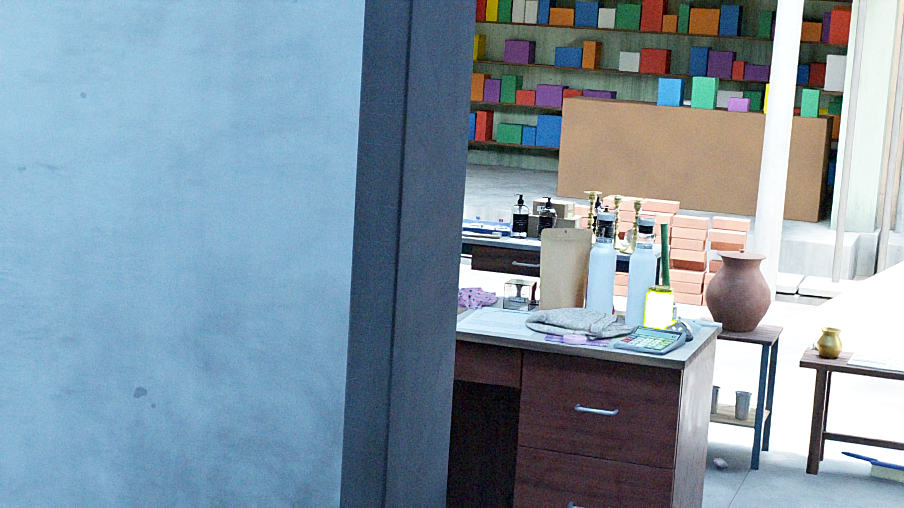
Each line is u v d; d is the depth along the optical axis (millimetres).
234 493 1122
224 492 1124
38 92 1135
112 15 1106
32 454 1177
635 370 3901
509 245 6158
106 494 1159
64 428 1164
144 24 1098
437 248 1127
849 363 5911
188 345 1119
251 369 1104
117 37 1107
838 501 5670
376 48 1037
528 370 3997
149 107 1105
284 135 1072
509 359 4011
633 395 3911
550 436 4000
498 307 4367
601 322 4070
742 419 6077
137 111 1109
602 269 4201
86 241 1137
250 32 1071
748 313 5997
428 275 1114
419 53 1048
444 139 1115
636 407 3912
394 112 1038
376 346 1065
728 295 5992
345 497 1087
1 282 1167
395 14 1029
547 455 4009
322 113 1061
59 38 1123
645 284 4146
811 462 5990
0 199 1157
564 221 6288
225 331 1107
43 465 1175
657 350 3867
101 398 1150
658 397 3890
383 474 1075
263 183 1082
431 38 1067
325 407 1088
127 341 1136
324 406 1088
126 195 1121
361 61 1046
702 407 4227
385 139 1043
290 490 1106
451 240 1155
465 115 1154
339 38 1049
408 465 1117
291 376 1094
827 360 5969
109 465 1155
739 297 5979
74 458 1164
